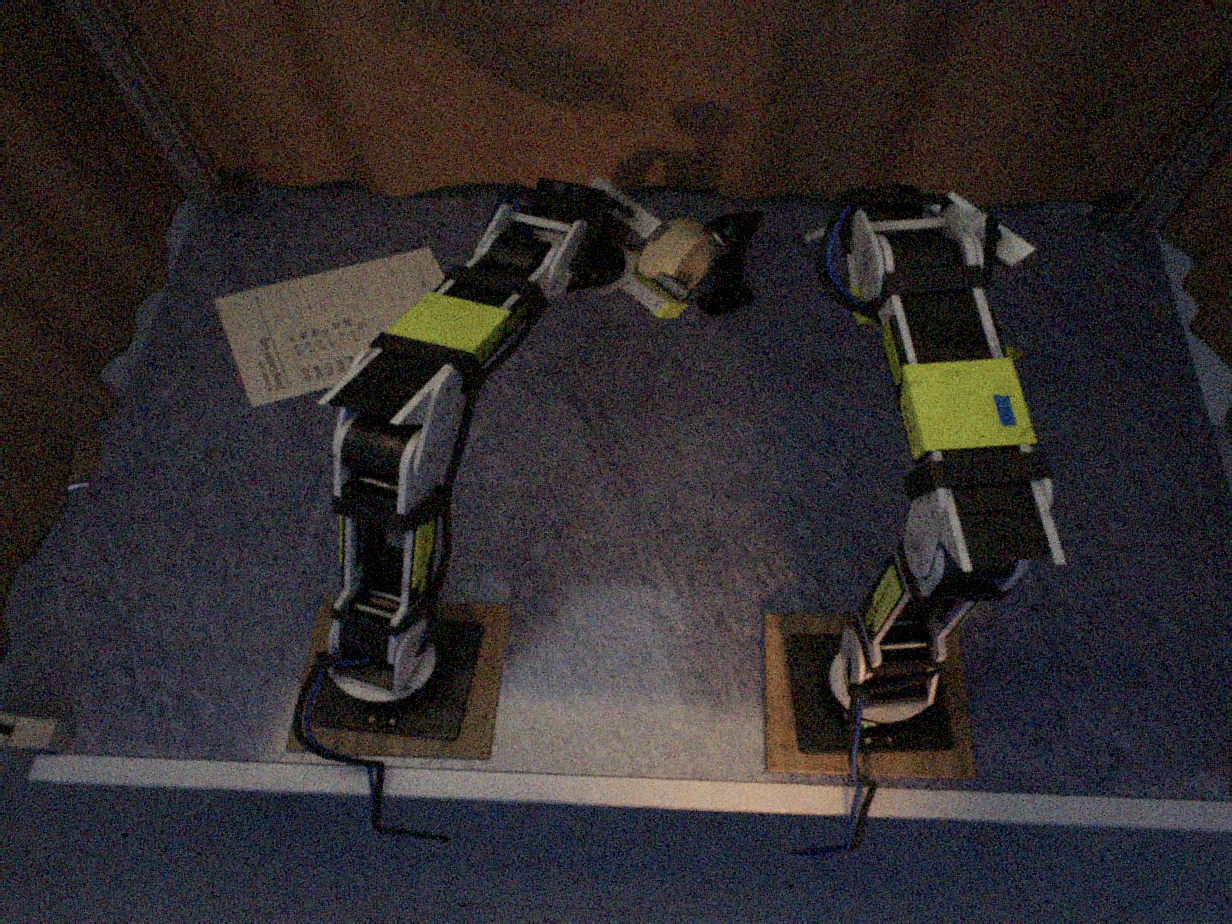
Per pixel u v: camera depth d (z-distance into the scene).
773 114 1.245
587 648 1.062
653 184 1.412
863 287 0.736
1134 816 0.969
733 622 1.075
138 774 1.002
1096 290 1.309
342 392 0.720
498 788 0.990
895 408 1.216
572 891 1.699
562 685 1.041
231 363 1.264
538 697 1.035
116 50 1.125
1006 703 1.026
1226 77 1.126
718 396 1.229
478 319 0.794
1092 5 1.067
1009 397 0.658
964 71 1.187
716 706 1.028
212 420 1.220
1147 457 1.176
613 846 1.735
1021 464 0.633
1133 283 1.315
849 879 1.703
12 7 1.038
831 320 1.289
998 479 0.630
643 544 1.125
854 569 1.106
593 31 1.137
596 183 0.961
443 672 1.027
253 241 1.373
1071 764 0.993
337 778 0.997
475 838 1.745
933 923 1.666
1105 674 1.040
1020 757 0.997
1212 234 1.287
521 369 1.254
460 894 1.698
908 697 0.921
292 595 1.098
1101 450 1.182
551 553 1.121
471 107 1.279
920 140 1.308
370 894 1.700
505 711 1.028
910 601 0.846
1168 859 1.713
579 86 1.218
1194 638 1.059
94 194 1.165
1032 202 1.391
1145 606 1.079
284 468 1.183
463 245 1.364
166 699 1.039
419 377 0.741
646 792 0.987
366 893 1.701
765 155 1.315
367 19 1.131
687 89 1.234
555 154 1.334
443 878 1.712
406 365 0.750
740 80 1.198
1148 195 1.298
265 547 1.129
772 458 1.182
